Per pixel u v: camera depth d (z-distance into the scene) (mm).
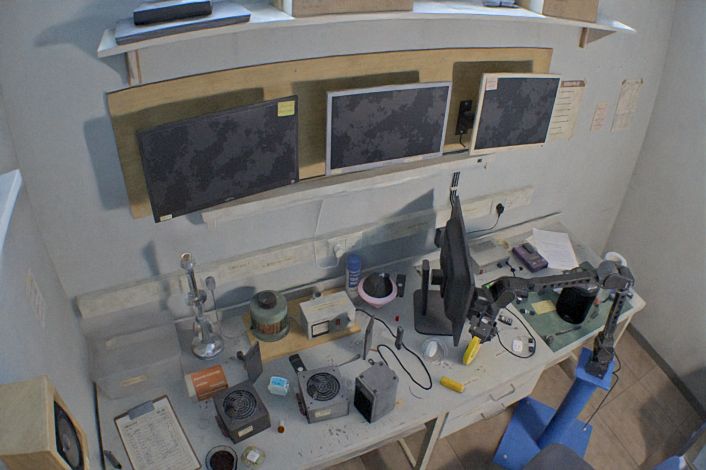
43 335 1110
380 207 1872
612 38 1876
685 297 2356
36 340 1038
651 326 2655
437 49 1540
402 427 1482
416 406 1547
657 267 2549
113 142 1261
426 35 1507
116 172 1318
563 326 1846
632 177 2617
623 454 2134
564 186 2345
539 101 1655
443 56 1563
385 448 2224
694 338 2307
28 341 973
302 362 1659
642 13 1863
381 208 1877
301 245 1767
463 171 1955
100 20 1043
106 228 1404
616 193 2648
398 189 1857
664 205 2417
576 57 1851
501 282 1547
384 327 1821
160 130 1132
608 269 1474
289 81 1388
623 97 2150
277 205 1571
